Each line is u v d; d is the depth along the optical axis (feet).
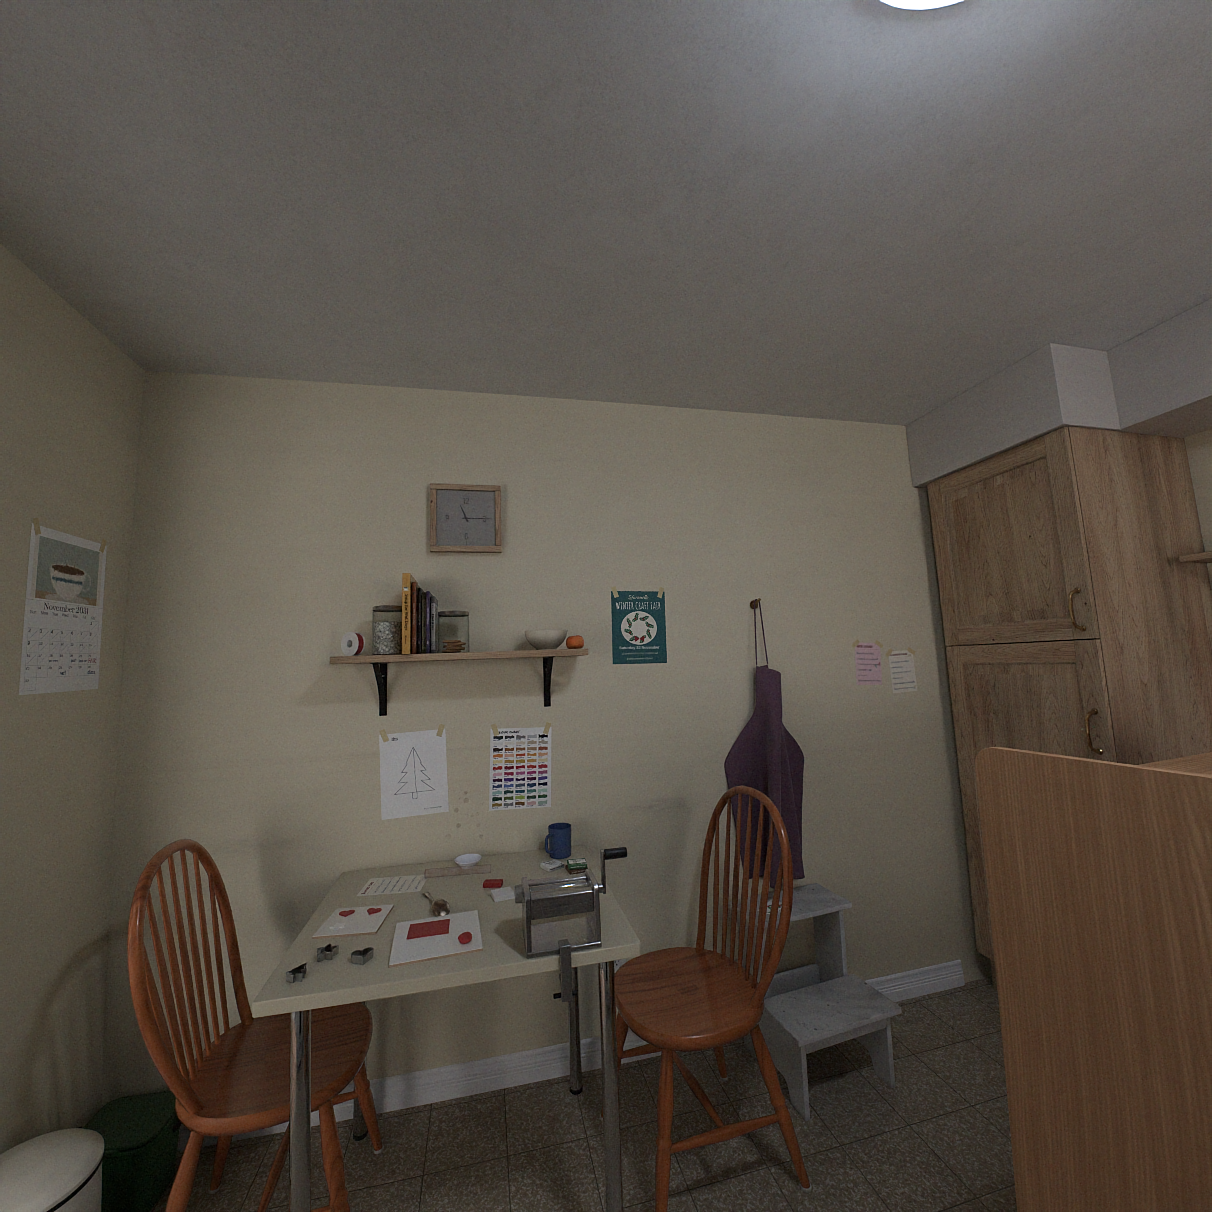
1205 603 6.021
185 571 5.624
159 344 5.332
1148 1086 2.324
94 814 4.939
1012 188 3.886
